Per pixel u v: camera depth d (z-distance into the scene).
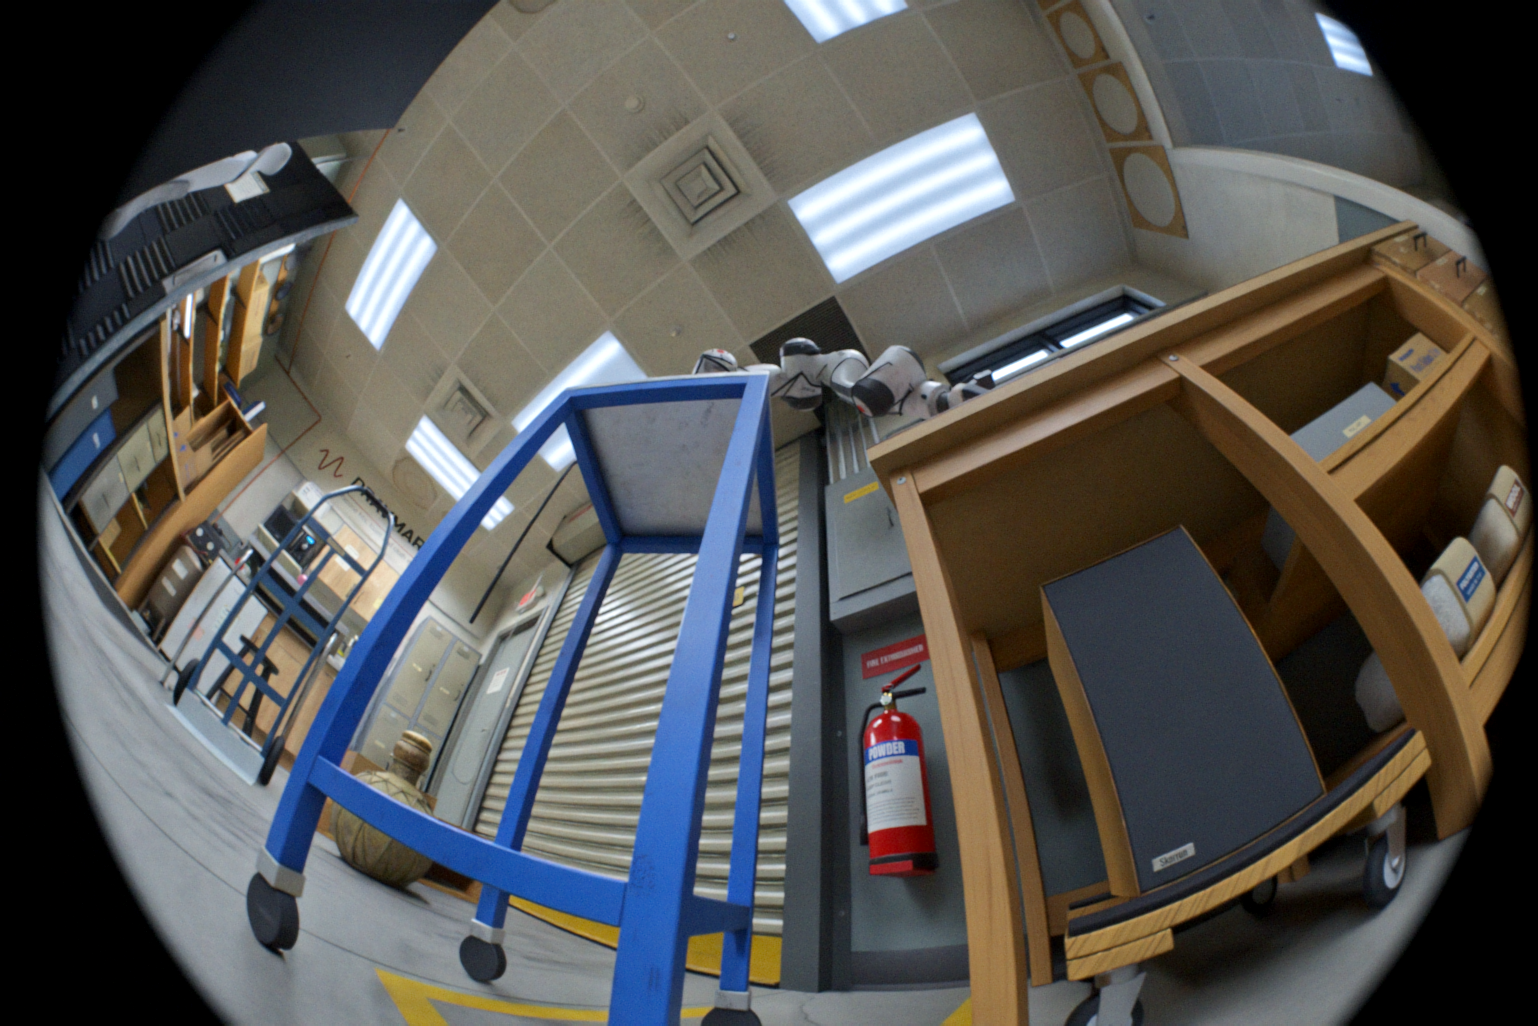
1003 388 0.645
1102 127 1.335
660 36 1.273
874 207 1.907
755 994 0.581
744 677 1.471
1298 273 0.351
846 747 1.122
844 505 1.724
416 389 2.601
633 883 0.180
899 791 0.812
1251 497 0.694
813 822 0.941
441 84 1.197
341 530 2.439
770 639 0.718
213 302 0.805
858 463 2.073
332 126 0.228
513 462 0.541
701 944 0.816
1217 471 0.663
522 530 3.535
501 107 1.415
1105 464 0.686
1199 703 0.330
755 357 2.514
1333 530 0.229
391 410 2.707
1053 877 0.616
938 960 0.603
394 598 0.337
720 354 0.994
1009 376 1.827
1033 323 2.086
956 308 2.240
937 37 1.229
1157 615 0.429
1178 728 0.330
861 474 1.819
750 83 1.488
